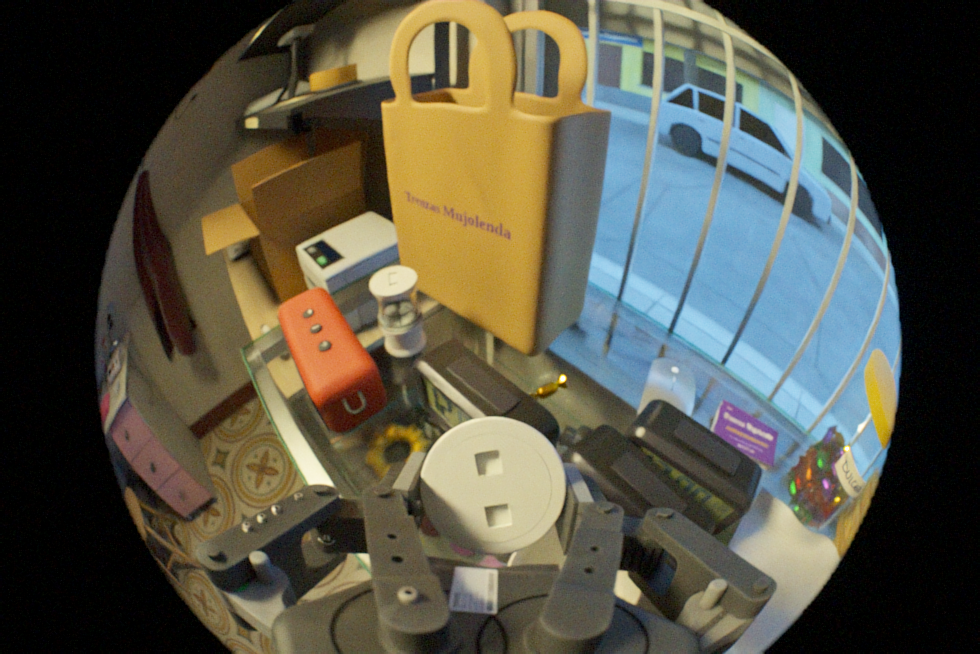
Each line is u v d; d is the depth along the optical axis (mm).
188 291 1035
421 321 408
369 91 407
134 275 741
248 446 1361
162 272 816
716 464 243
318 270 603
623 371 642
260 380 400
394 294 356
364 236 677
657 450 262
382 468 594
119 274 640
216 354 1276
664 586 85
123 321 750
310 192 654
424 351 1224
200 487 1027
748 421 340
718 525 250
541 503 120
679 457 253
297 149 849
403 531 76
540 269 334
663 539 87
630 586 220
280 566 67
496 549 117
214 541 54
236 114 795
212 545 51
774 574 217
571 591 56
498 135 271
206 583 815
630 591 216
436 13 203
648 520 96
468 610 58
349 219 785
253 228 645
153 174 593
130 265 697
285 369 640
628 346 650
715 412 558
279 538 69
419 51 514
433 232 402
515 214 313
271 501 1198
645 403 354
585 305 522
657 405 288
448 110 280
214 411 1368
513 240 333
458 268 410
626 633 50
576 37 258
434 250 421
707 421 563
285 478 1281
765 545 246
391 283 369
